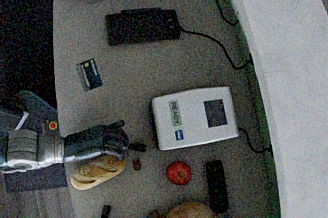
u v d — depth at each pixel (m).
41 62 1.430
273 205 0.615
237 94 0.644
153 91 0.604
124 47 0.610
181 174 0.532
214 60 0.648
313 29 0.481
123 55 0.606
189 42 0.644
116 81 0.592
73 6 0.604
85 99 0.571
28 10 1.466
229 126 0.488
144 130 0.584
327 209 0.413
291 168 0.410
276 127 0.418
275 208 0.605
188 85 0.623
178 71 0.624
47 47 1.452
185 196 0.575
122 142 0.466
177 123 0.484
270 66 0.436
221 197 0.543
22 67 1.401
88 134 0.446
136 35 0.612
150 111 0.582
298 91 0.440
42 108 1.161
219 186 0.546
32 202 1.287
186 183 0.532
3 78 1.366
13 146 0.378
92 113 0.569
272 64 0.438
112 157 0.523
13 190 1.270
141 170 0.567
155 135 0.535
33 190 1.297
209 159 0.601
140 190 0.559
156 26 0.627
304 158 0.419
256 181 0.613
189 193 0.578
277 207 0.594
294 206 0.399
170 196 0.569
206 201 0.582
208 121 0.475
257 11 0.455
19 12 1.452
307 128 0.431
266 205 0.608
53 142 0.414
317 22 0.489
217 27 0.669
